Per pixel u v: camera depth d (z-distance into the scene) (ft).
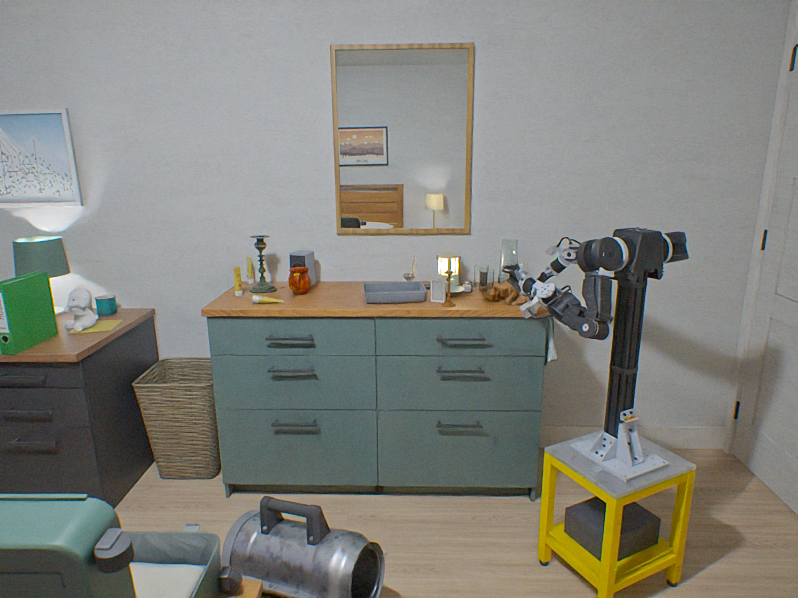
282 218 8.541
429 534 7.223
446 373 7.362
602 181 8.248
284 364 7.404
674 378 8.997
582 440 6.477
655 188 8.249
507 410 7.470
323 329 7.261
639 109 7.977
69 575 2.491
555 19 7.715
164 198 8.521
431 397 7.456
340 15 7.790
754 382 8.441
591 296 5.248
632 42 7.757
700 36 7.711
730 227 8.358
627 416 5.969
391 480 7.796
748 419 8.593
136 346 8.407
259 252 8.019
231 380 7.487
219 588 4.202
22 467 7.406
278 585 5.351
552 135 8.106
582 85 7.920
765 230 8.129
